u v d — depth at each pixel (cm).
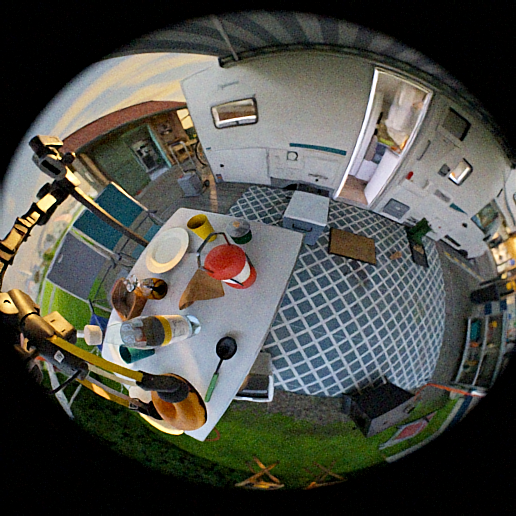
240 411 43.6
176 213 58.0
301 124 81.8
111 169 143.4
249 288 36.4
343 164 108.0
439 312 59.4
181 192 201.1
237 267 23.1
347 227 130.1
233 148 132.2
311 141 97.4
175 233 48.5
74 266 31.7
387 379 39.1
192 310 33.5
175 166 320.8
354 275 102.0
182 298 32.0
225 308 33.6
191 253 44.1
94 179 126.2
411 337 58.8
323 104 53.1
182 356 25.4
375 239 119.4
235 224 37.3
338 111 54.7
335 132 77.4
